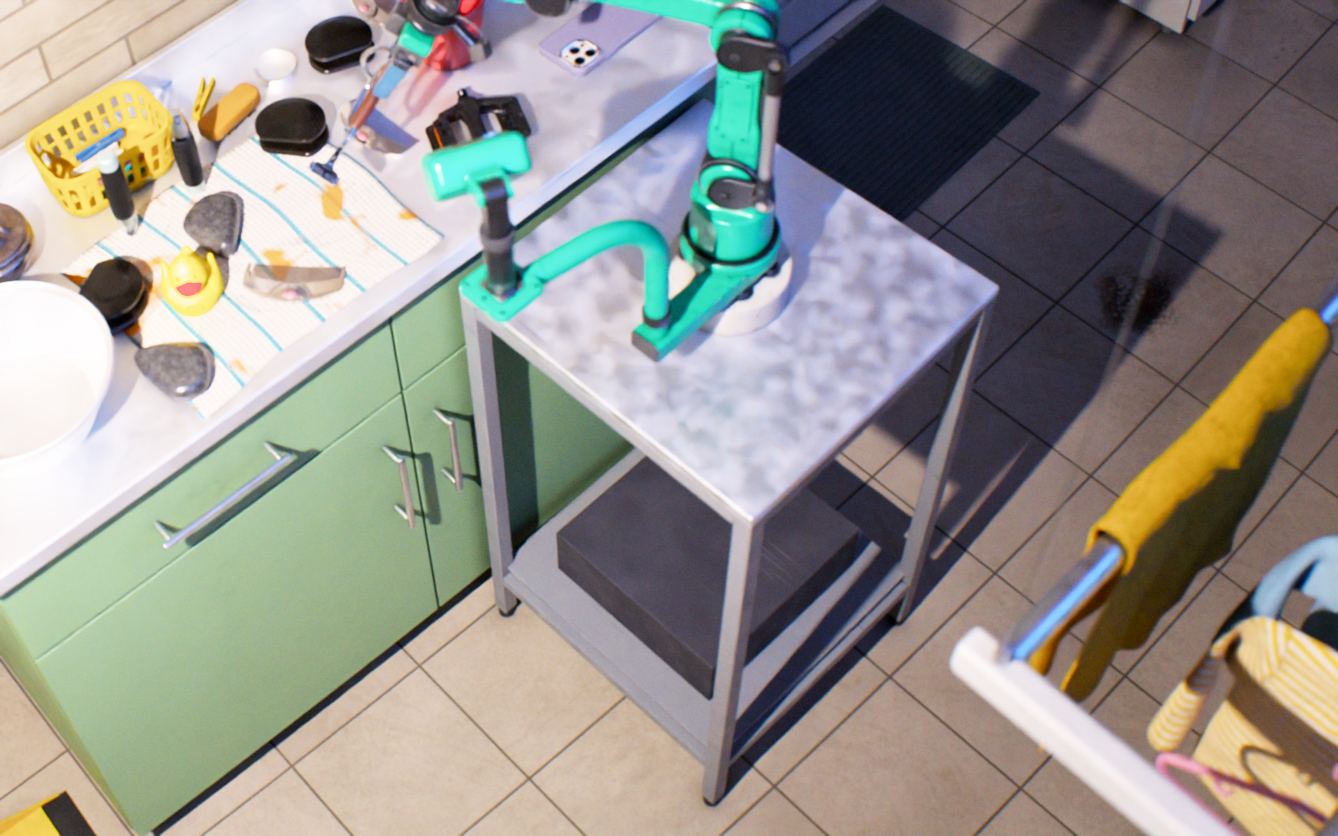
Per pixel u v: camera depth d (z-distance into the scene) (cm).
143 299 195.0
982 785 220.9
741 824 224.8
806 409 177.3
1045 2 320.5
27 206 210.5
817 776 227.2
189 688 215.2
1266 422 121.1
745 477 173.1
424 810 235.4
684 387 182.2
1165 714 130.9
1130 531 113.7
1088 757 103.8
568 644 249.0
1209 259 272.1
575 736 238.8
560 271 158.9
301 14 225.7
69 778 248.7
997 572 242.5
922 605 241.4
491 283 156.0
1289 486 240.7
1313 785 120.6
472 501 234.6
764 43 155.7
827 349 181.9
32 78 208.3
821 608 228.9
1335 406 247.9
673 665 226.0
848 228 192.7
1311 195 276.4
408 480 220.0
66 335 190.5
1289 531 235.6
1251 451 124.2
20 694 260.0
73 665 195.6
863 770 226.3
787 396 178.8
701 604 222.3
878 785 224.4
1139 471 248.4
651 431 179.2
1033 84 306.7
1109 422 255.4
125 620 197.1
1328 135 284.5
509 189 147.4
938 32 320.4
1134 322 266.9
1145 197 283.7
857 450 261.7
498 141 150.0
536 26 215.9
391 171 203.2
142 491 181.0
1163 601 131.6
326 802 239.0
